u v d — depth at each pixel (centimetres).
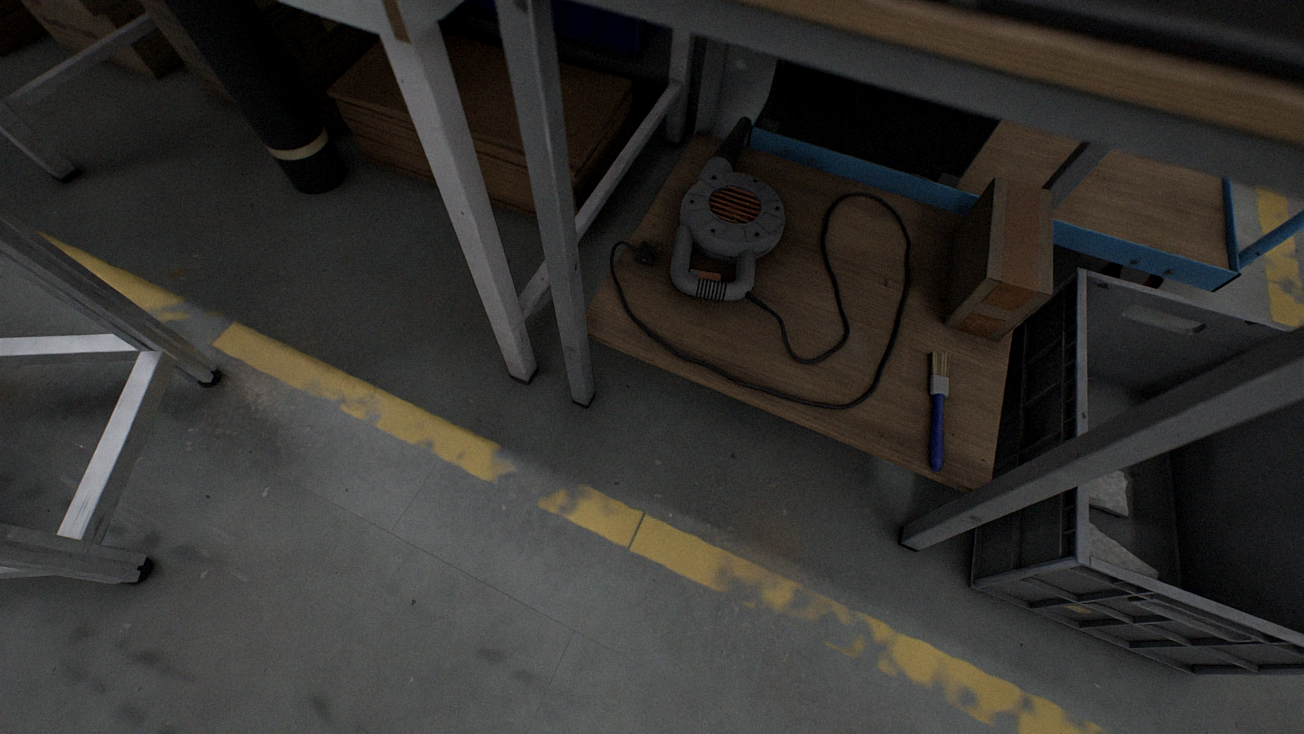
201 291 114.4
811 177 103.8
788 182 103.0
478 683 81.1
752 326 87.1
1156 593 68.1
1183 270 102.8
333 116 136.1
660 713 79.8
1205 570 85.5
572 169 108.6
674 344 85.2
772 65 156.7
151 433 99.0
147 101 143.3
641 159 136.2
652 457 98.8
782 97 108.9
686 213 91.5
